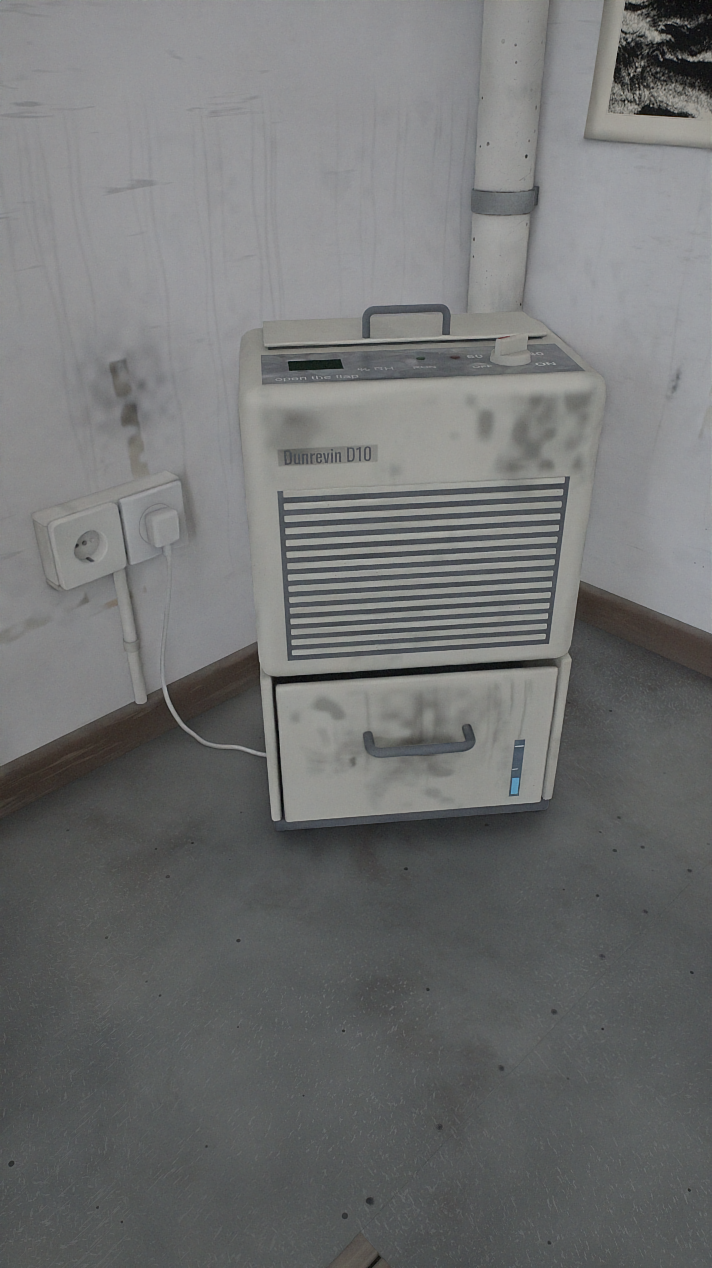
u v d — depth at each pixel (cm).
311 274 114.2
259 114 100.7
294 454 80.7
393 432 80.6
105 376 99.9
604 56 112.6
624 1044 84.4
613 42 111.2
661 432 126.9
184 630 122.5
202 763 119.0
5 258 87.7
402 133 115.7
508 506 85.4
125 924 96.9
